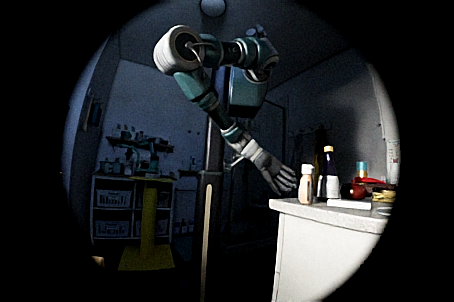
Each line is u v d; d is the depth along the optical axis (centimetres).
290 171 50.2
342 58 153.9
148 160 204.1
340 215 25.9
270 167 51.2
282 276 35.5
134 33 148.6
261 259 155.2
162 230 175.1
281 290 34.8
